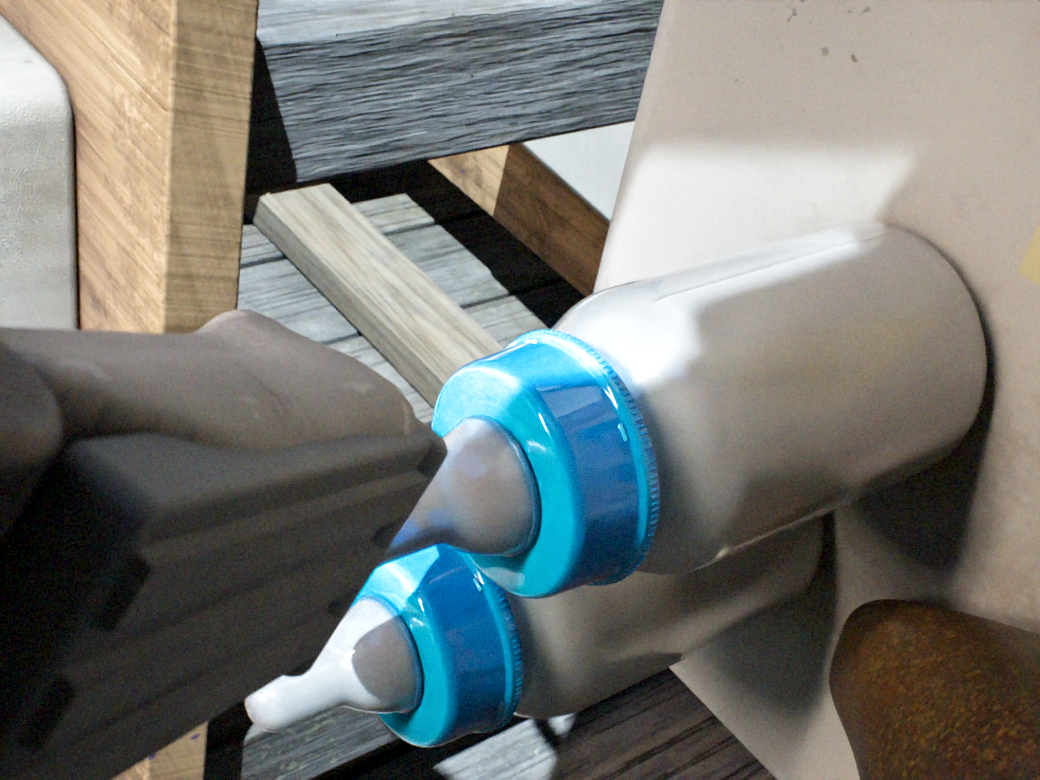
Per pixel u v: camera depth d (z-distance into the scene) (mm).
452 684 276
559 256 1395
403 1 605
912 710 264
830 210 308
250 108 531
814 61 301
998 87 269
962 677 259
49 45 580
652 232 354
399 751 1031
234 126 530
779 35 307
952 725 250
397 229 1582
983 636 272
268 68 562
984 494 295
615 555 239
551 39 647
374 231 1490
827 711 348
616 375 237
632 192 357
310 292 1453
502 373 236
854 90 295
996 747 239
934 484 304
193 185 534
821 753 353
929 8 276
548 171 1376
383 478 69
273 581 61
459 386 246
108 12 527
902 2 281
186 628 52
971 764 241
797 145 311
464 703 279
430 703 283
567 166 1263
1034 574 290
